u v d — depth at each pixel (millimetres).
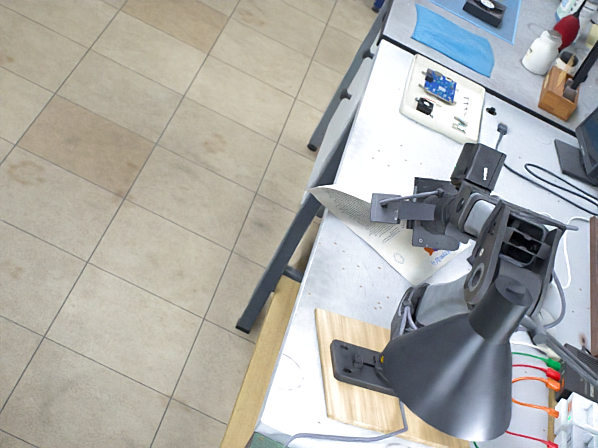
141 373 2920
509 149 2650
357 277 2082
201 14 4322
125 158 3520
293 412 1777
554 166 2677
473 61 2899
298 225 2998
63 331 2917
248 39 4328
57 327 2918
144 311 3082
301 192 3760
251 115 3967
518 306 1361
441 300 1739
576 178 2669
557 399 2028
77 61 3784
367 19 4840
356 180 2306
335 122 3283
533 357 2121
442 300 1736
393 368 1420
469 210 1769
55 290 3007
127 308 3065
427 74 2698
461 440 1869
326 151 3125
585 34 3319
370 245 2168
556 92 2848
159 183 3499
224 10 4413
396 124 2527
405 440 1831
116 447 2722
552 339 1430
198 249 3352
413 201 2007
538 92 2924
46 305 2957
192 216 3449
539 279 1595
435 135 2560
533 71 2994
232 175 3676
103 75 3786
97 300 3042
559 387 2036
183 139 3709
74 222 3223
